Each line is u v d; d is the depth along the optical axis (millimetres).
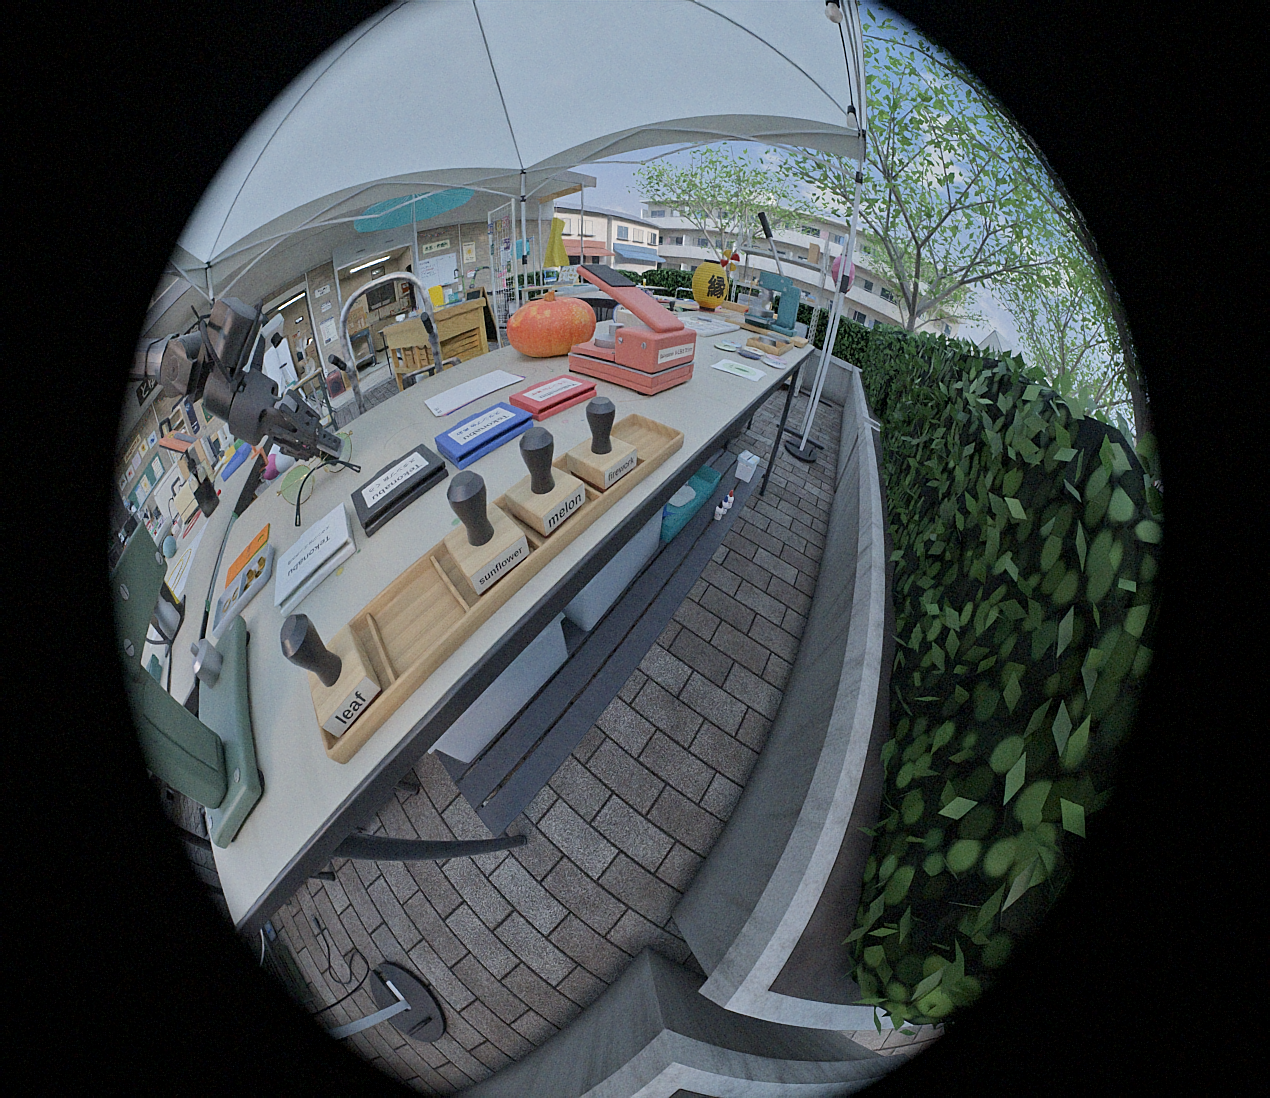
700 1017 131
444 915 322
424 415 351
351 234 2064
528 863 478
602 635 793
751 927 187
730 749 701
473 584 151
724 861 419
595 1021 160
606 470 216
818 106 439
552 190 4304
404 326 1617
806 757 415
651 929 387
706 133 927
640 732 734
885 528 612
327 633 130
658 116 926
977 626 179
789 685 786
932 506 400
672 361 369
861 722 322
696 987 227
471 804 472
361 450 295
